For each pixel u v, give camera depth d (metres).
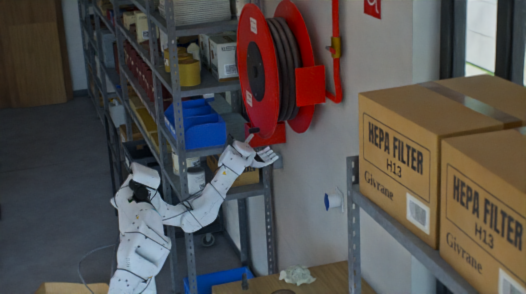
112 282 2.829
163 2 4.532
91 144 8.137
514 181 1.547
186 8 4.331
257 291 3.440
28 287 5.476
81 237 6.157
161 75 4.654
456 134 1.827
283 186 4.452
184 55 4.611
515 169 1.602
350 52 3.306
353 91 3.333
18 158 7.855
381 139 2.063
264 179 4.608
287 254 4.560
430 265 1.867
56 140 8.303
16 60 9.334
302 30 3.598
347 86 3.386
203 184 4.608
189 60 4.466
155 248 2.878
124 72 6.195
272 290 3.442
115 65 7.479
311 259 4.162
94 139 8.276
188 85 4.409
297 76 3.480
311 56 3.542
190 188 4.594
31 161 7.760
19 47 9.318
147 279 2.889
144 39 5.415
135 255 2.825
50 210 6.658
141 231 2.847
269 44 3.511
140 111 5.938
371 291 3.396
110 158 6.013
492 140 1.761
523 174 1.576
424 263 1.895
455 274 1.789
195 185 4.582
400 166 1.991
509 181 1.548
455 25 2.737
